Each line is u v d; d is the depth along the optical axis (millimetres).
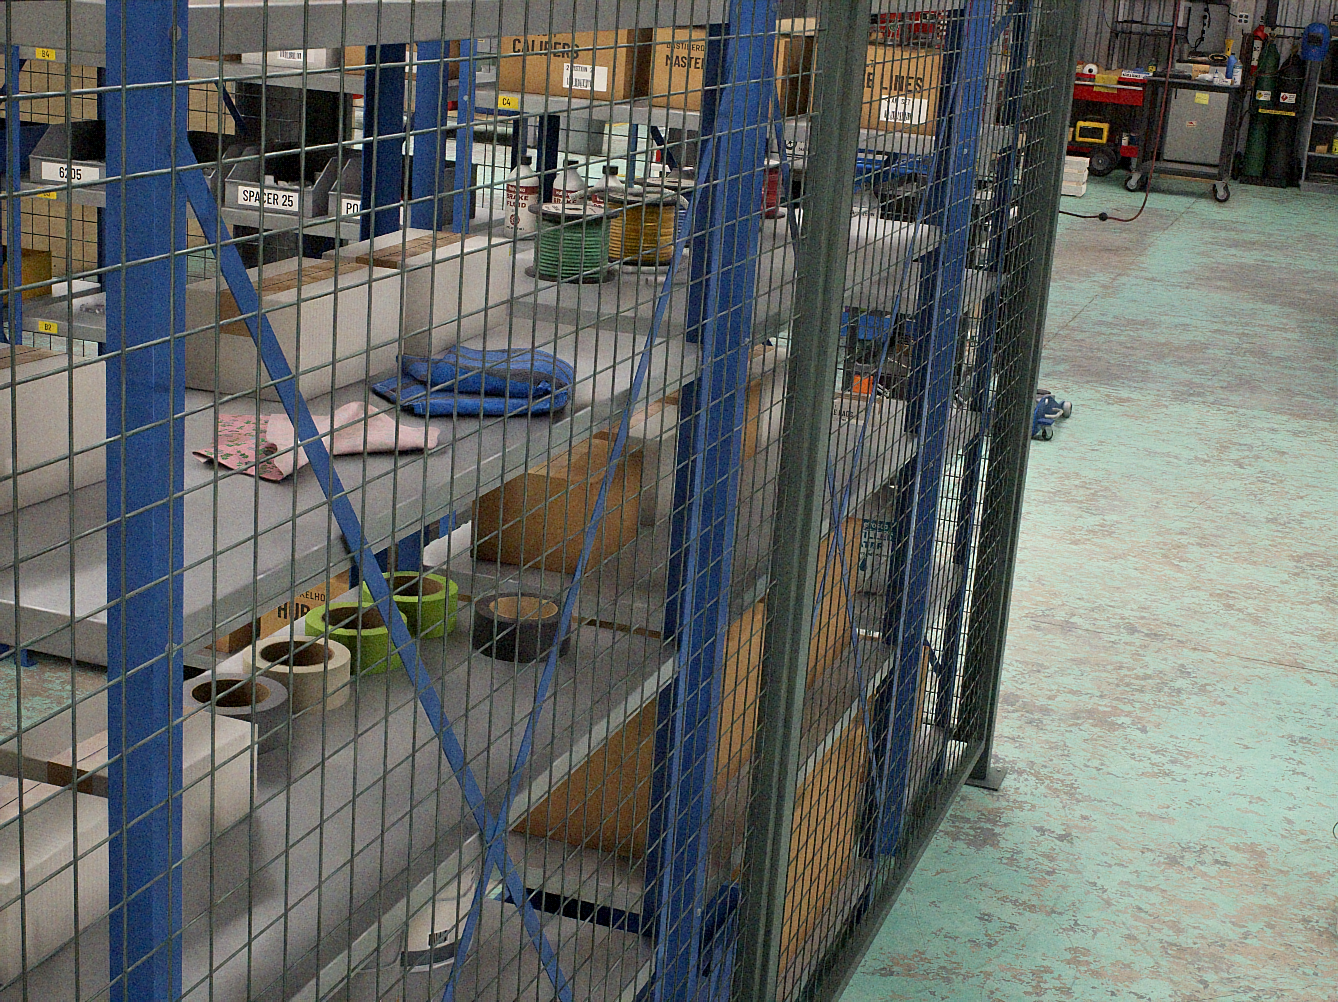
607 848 2812
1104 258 12526
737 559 2820
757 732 2719
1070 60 4109
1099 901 4009
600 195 2892
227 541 1527
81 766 1788
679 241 2062
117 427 1299
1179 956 3810
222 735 1878
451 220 4329
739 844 2682
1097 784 4575
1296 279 12283
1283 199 16518
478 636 2391
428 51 2519
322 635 1461
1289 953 3852
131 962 1399
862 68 2535
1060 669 5292
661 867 2562
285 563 1489
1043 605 5798
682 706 2483
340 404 1966
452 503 1630
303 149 1319
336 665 2187
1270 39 17038
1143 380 8992
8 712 4515
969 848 4203
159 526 1314
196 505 1611
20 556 1458
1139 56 18018
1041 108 4161
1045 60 3931
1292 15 17486
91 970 1629
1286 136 17260
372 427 1856
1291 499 7164
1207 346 9907
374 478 1500
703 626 2355
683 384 2298
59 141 4559
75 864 1201
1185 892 4075
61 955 1648
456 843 1901
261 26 1340
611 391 1943
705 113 2311
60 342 8146
